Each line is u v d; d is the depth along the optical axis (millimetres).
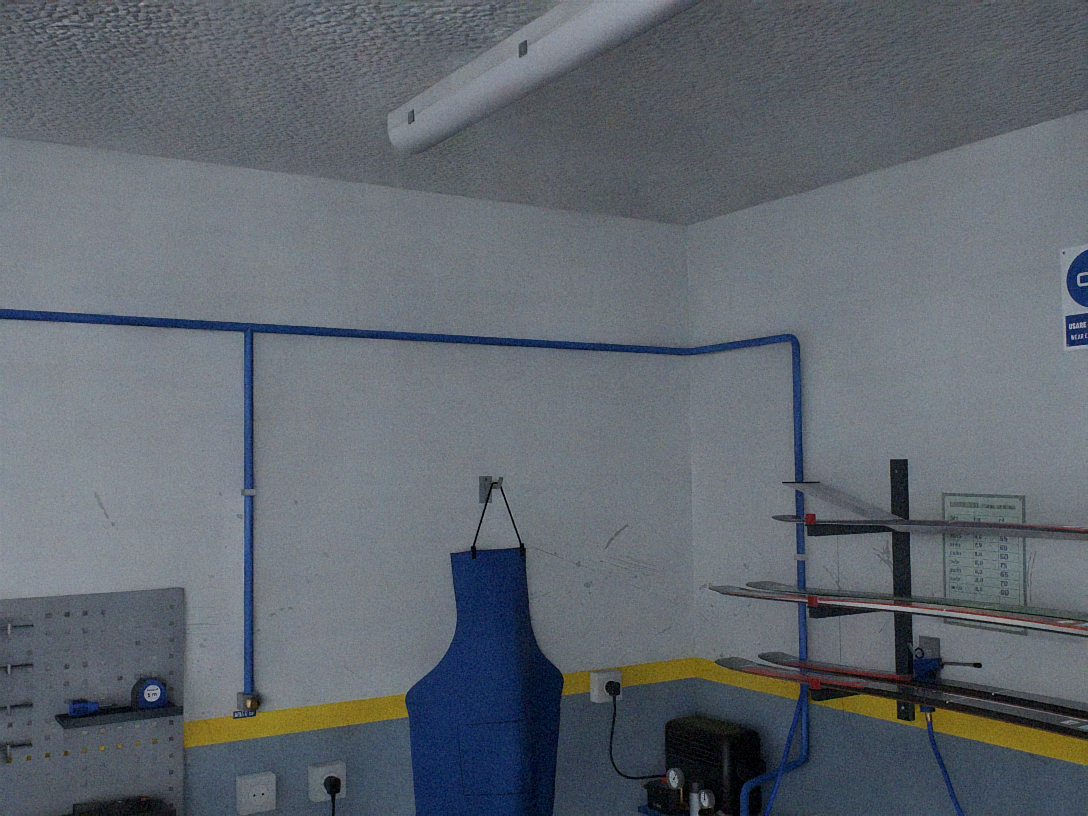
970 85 2299
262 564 2824
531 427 3258
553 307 3318
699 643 3518
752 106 2415
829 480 3077
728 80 2250
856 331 3005
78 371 2618
